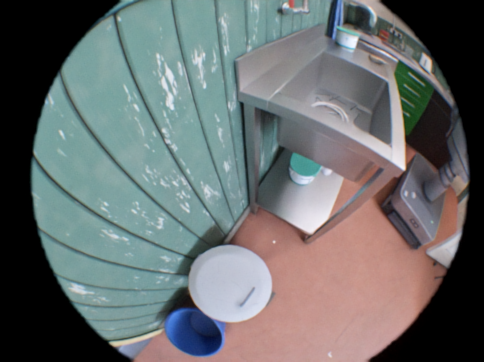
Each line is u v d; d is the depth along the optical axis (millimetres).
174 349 679
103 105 172
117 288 323
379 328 657
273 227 1133
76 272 184
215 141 476
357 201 497
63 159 139
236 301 528
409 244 969
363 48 1019
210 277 573
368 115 676
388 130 394
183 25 200
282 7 356
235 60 355
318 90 756
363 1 800
